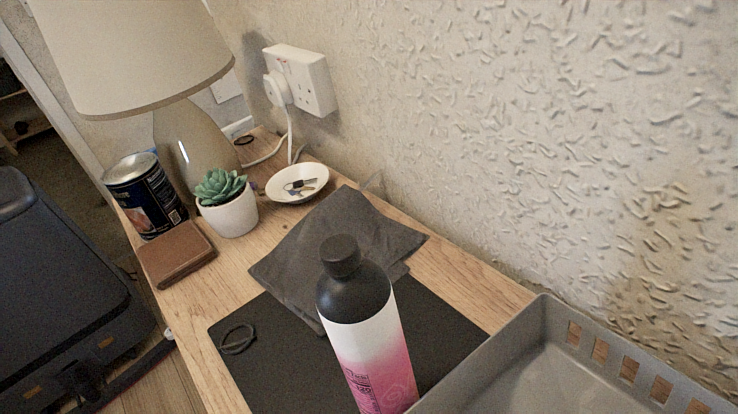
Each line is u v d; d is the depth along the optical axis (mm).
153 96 585
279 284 547
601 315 429
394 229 597
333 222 603
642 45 275
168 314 564
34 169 3265
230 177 645
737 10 229
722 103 256
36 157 3453
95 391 1428
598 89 313
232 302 557
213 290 582
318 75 618
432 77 452
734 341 328
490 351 372
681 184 300
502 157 428
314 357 460
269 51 681
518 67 359
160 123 697
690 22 248
